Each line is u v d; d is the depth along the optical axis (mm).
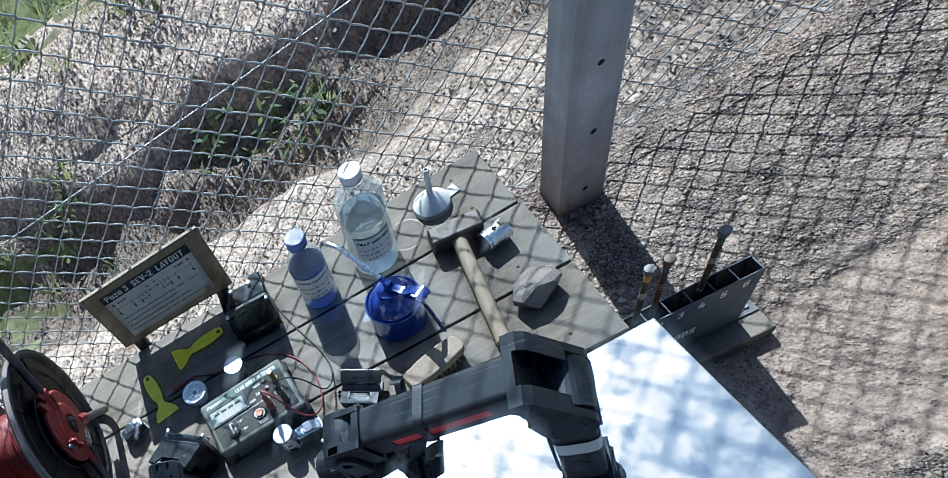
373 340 1272
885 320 1467
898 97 1603
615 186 1807
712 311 1470
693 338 1561
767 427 1486
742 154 1700
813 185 1611
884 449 1395
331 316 1329
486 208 1262
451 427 744
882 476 1383
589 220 1807
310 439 1255
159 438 1412
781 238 1600
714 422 960
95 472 1318
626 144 1834
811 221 1587
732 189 1682
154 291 1372
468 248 1217
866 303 1490
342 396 1235
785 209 1618
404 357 1234
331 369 1286
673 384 998
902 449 1385
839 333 1491
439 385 733
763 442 929
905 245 1499
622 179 1807
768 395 1505
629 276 1714
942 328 1425
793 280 1561
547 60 1511
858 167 1586
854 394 1445
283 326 1358
